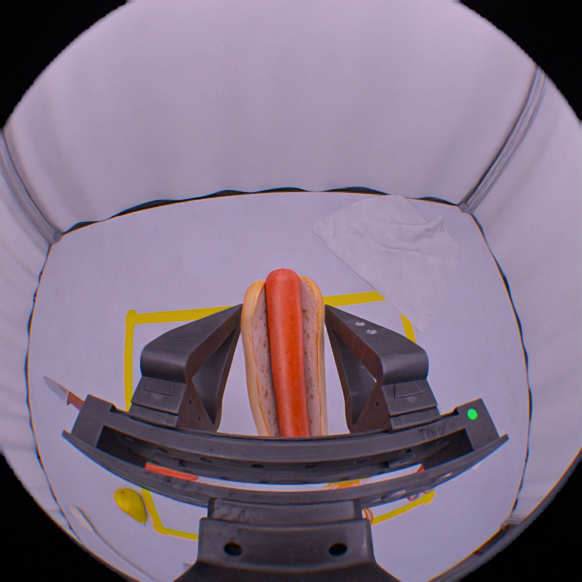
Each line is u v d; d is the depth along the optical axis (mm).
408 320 442
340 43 216
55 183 317
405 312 448
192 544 195
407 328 435
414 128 399
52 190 328
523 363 411
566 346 248
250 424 339
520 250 451
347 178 565
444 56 186
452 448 55
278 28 183
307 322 133
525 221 399
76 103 164
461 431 53
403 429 58
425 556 162
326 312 140
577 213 173
